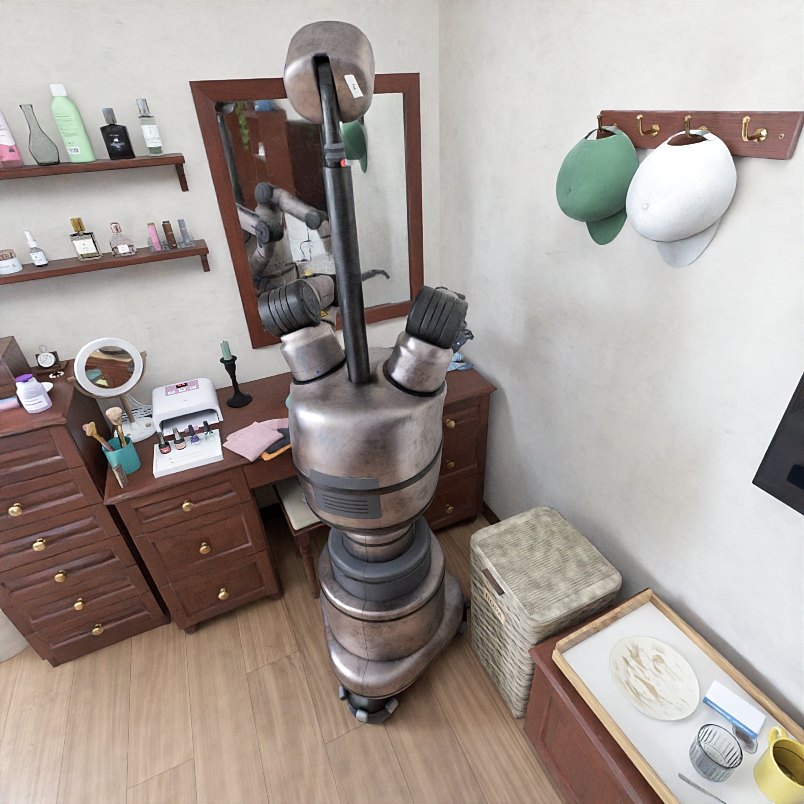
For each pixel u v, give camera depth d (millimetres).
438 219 1933
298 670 1693
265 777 1429
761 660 1100
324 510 1137
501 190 1522
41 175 1264
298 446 1079
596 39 1073
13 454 1316
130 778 1442
